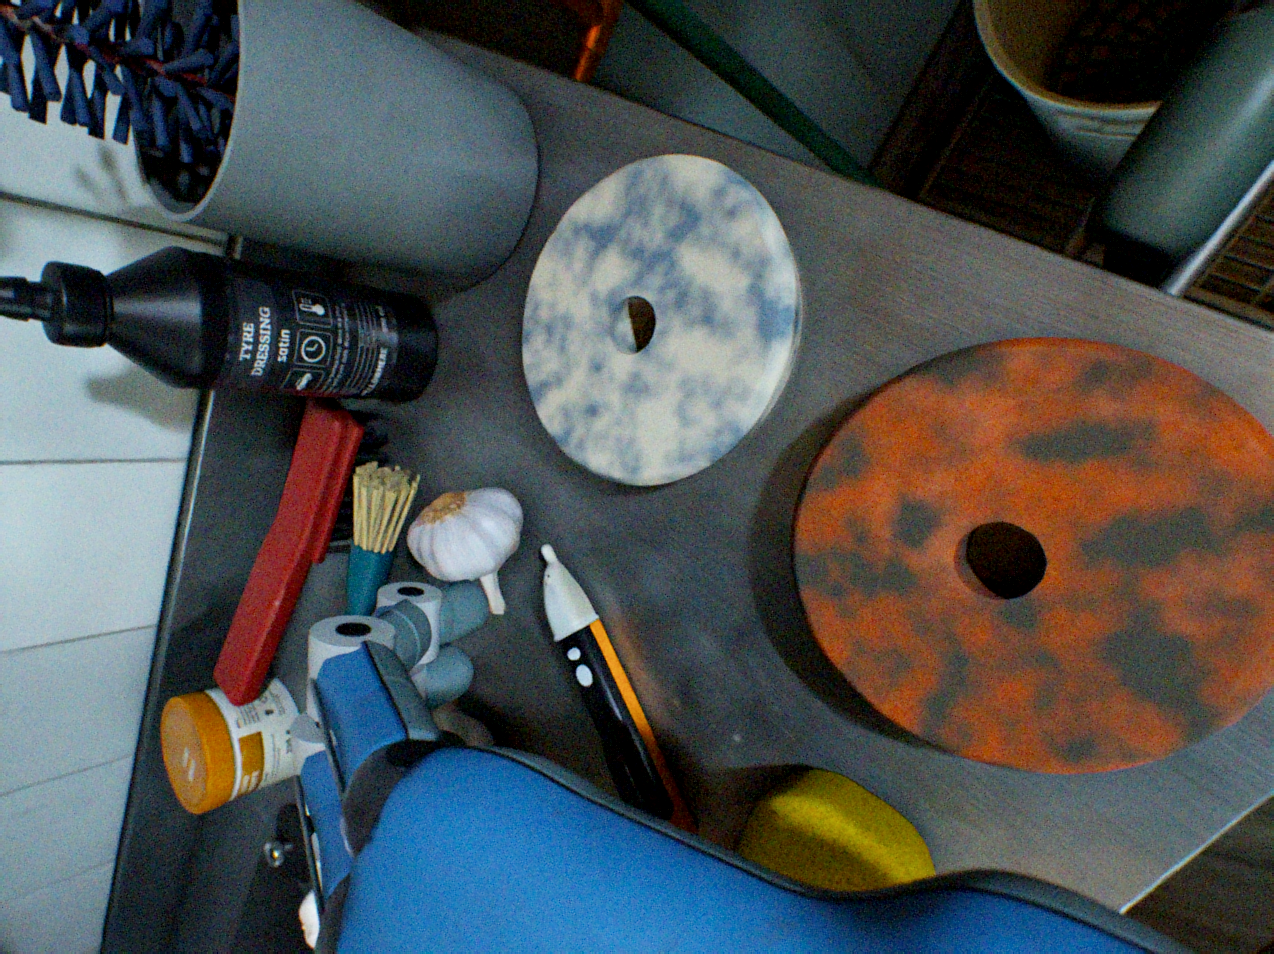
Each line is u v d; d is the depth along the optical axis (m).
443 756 0.145
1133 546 0.190
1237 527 0.176
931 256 0.238
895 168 0.917
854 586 0.239
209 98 0.256
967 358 0.211
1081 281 0.213
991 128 0.942
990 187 0.949
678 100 0.602
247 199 0.267
